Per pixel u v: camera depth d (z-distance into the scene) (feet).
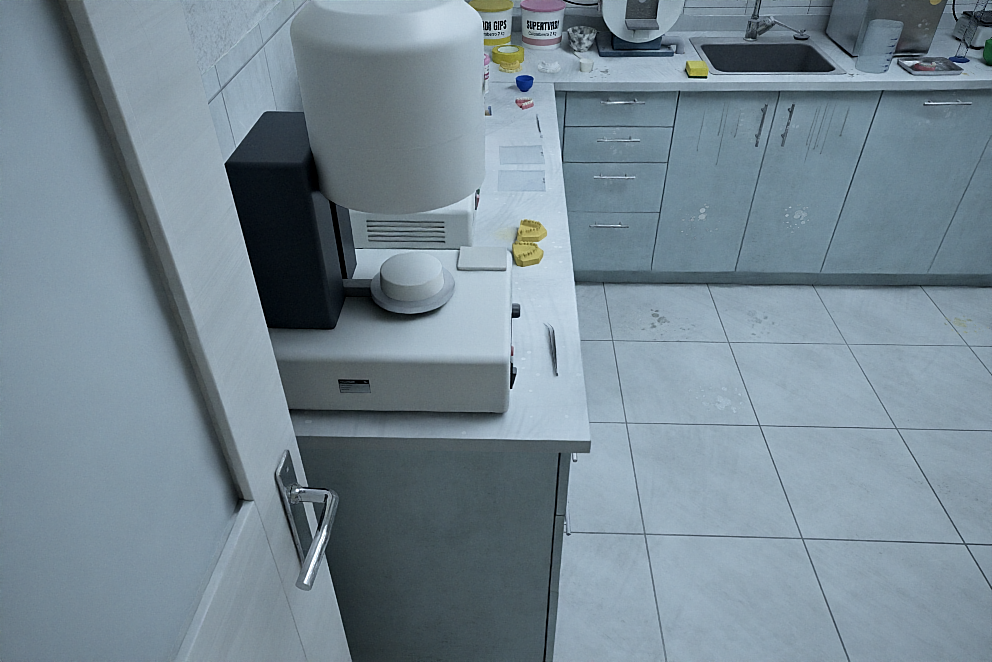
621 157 8.734
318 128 3.100
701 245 9.478
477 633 4.987
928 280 9.963
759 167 8.773
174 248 1.881
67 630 1.615
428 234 5.076
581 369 4.157
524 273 4.970
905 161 8.680
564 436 3.733
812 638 5.951
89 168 1.626
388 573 4.564
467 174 3.280
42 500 1.512
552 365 4.187
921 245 9.392
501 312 3.889
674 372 8.586
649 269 9.730
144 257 1.859
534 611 4.794
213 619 2.231
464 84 3.024
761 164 8.767
